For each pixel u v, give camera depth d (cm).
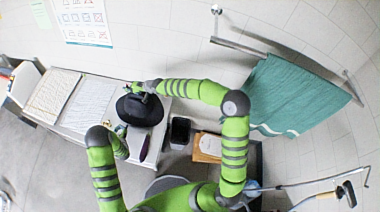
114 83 119.6
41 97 97.4
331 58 66.7
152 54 96.0
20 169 115.3
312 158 98.5
